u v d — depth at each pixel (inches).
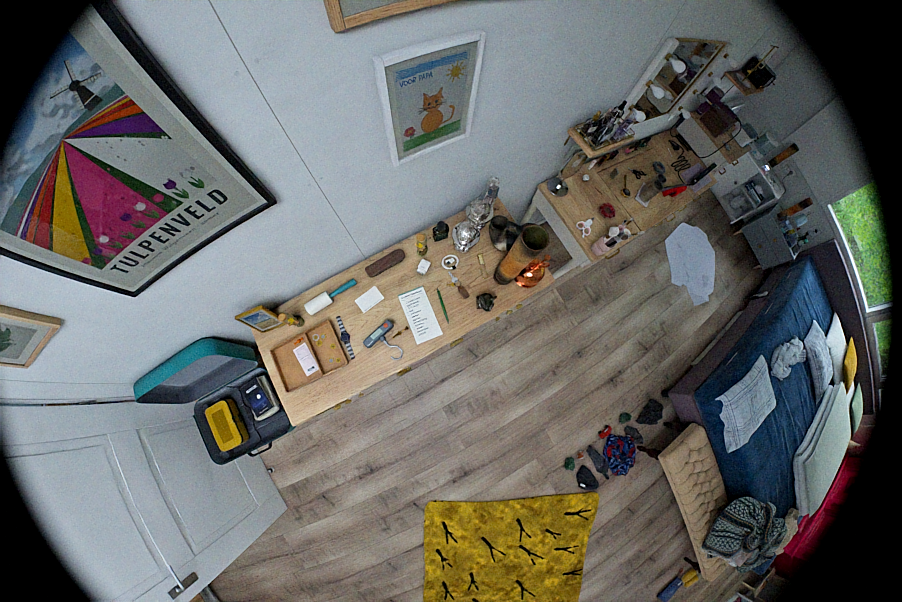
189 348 35.23
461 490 65.65
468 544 61.80
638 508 63.48
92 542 16.42
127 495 27.27
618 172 49.47
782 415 46.41
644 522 62.33
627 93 33.57
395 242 44.48
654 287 77.92
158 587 21.07
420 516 64.01
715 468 51.48
